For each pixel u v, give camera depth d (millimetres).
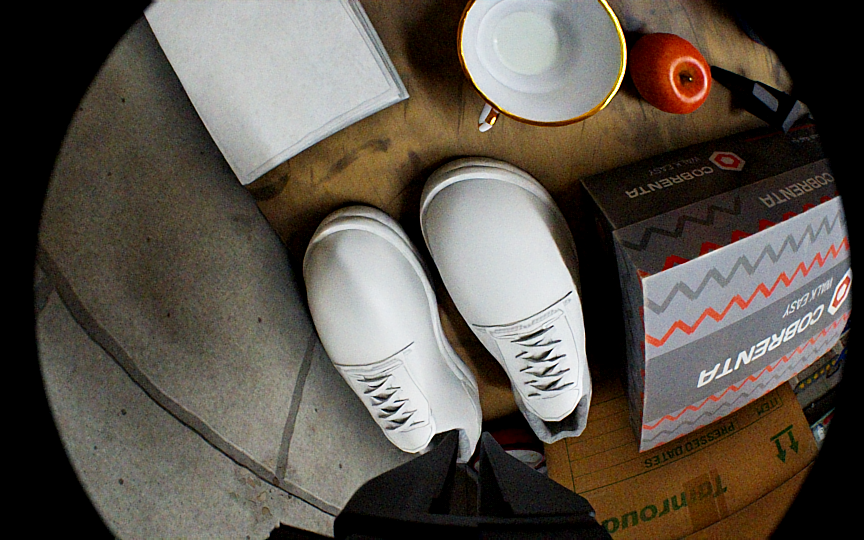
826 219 143
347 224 267
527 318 260
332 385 338
